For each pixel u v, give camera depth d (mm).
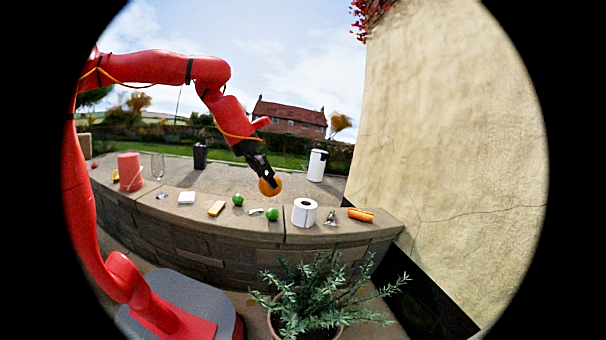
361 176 1189
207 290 314
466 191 312
